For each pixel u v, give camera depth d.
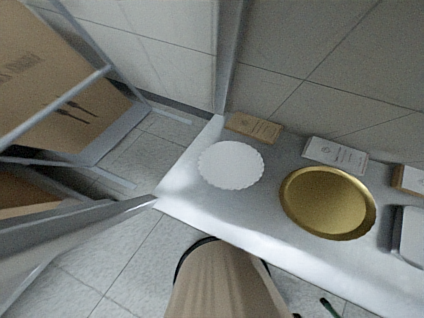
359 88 0.263
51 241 0.128
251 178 0.389
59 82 0.431
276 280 0.466
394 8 0.161
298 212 0.349
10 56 0.331
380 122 0.317
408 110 0.266
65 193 0.461
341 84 0.269
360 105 0.296
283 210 0.372
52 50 0.381
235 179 0.388
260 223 0.360
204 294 0.271
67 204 0.448
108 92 0.577
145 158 0.631
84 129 0.579
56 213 0.341
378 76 0.232
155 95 0.671
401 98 0.251
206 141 0.450
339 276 0.319
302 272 0.321
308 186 0.374
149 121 0.707
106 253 0.494
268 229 0.355
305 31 0.213
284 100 0.369
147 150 0.646
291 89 0.326
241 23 0.200
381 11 0.167
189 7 0.245
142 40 0.363
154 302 0.444
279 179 0.404
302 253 0.335
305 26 0.208
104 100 0.581
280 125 0.447
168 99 0.656
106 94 0.574
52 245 0.132
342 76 0.255
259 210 0.372
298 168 0.416
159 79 0.516
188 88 0.497
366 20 0.178
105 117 0.629
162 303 0.444
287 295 0.452
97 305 0.441
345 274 0.320
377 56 0.208
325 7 0.182
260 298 0.266
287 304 0.443
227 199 0.382
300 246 0.341
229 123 0.450
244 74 0.338
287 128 0.492
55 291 0.454
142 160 0.627
